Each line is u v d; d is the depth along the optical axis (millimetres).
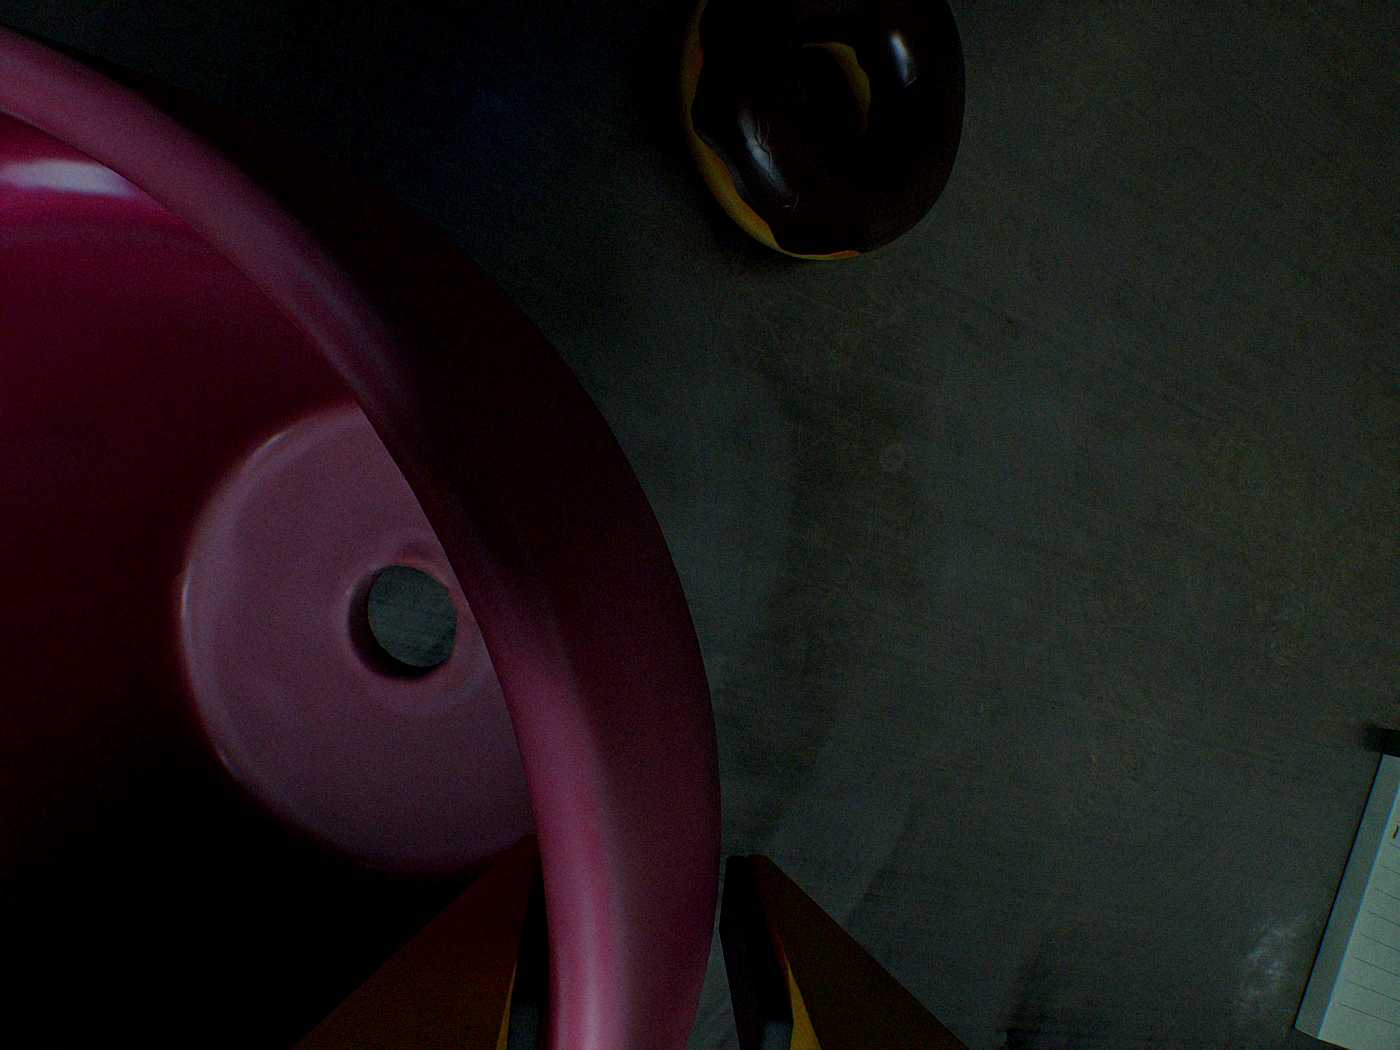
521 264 322
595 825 82
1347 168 500
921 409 397
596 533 95
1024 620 430
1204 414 469
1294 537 506
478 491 81
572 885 82
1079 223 425
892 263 385
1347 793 544
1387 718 555
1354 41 495
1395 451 537
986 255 405
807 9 321
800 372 371
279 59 287
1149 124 438
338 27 293
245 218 82
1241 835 507
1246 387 481
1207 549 478
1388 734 556
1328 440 511
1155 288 448
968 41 392
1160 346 453
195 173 82
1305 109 483
